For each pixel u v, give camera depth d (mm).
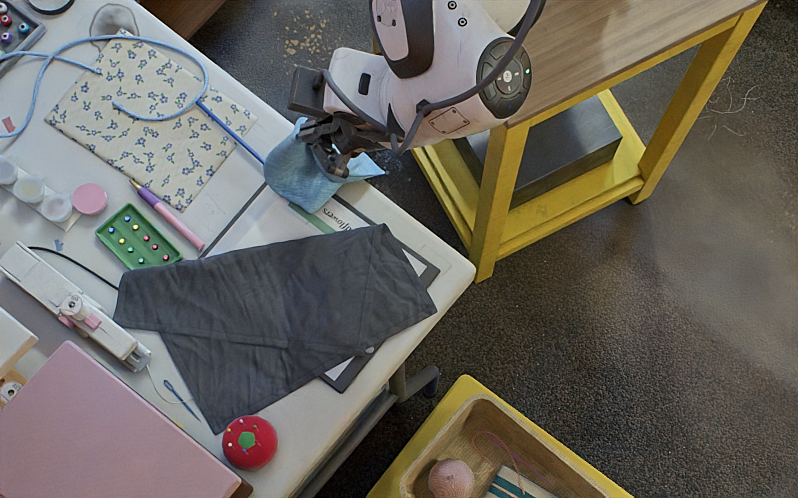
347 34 2252
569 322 2095
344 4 2269
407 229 1366
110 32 1438
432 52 988
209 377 1321
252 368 1324
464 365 2078
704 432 2040
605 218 2146
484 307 2105
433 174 2027
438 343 2089
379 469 2032
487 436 1790
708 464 2025
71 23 1442
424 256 1357
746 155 2173
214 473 1169
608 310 2100
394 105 1055
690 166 2170
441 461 1738
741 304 2099
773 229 2135
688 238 2133
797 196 2150
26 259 1326
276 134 1400
